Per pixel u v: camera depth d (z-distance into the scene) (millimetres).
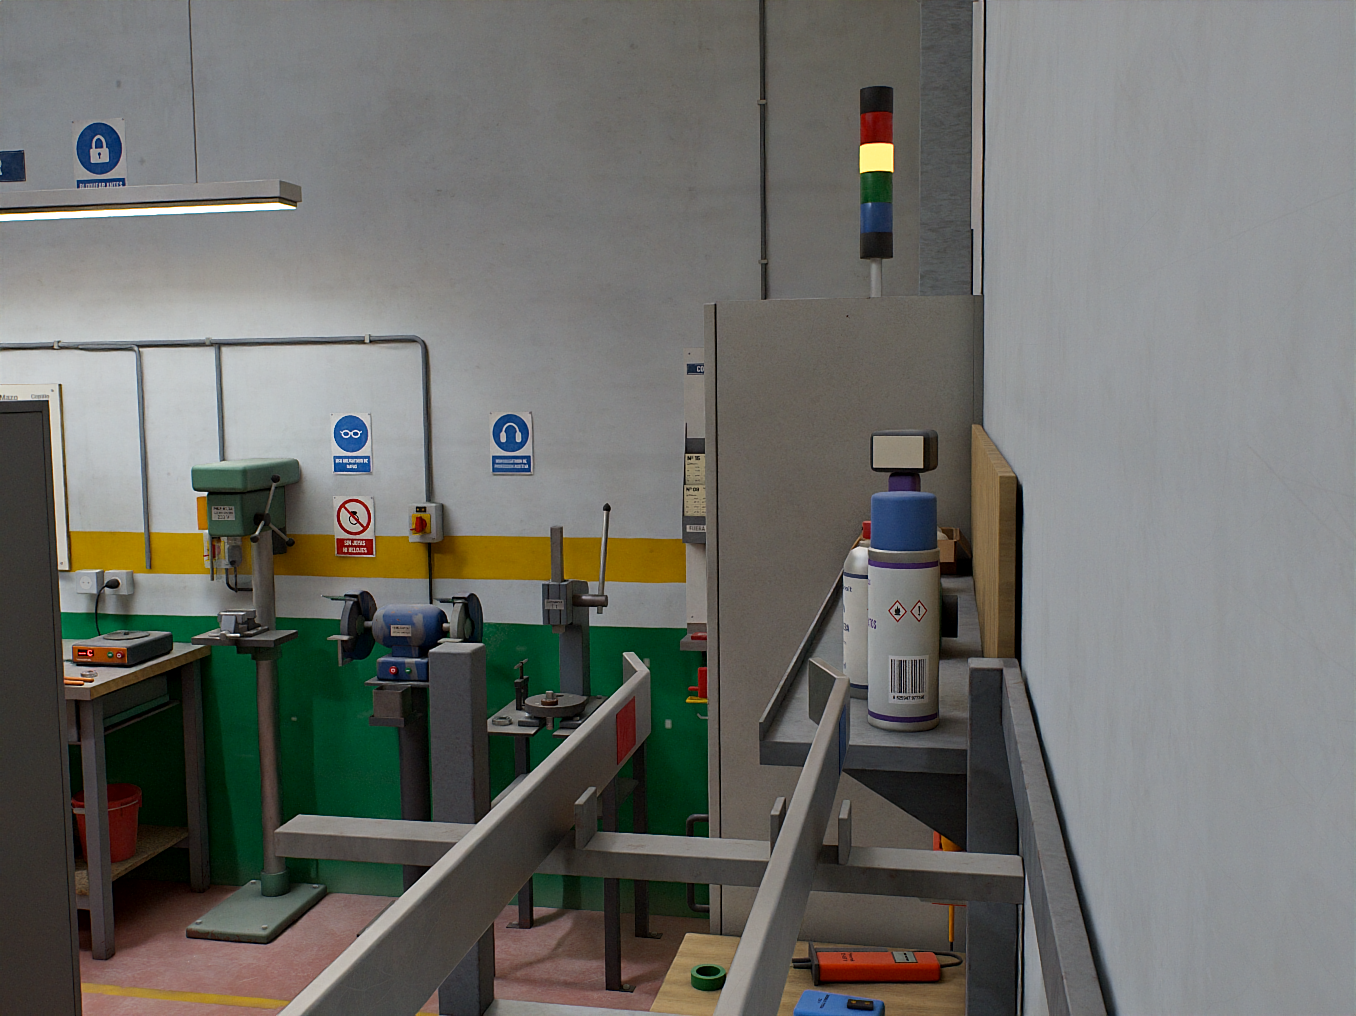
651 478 4428
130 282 4741
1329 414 202
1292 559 223
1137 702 400
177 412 4751
